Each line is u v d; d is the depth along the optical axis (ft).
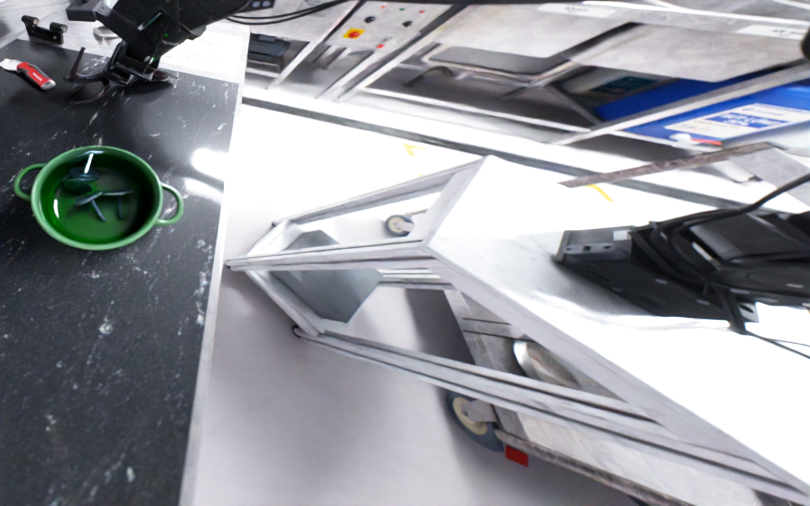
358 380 2.515
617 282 1.093
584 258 1.139
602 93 4.903
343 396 2.434
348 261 1.700
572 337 1.009
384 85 6.252
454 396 2.368
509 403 1.337
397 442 2.240
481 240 1.276
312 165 4.424
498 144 4.891
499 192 1.481
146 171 0.972
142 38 1.175
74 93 1.600
